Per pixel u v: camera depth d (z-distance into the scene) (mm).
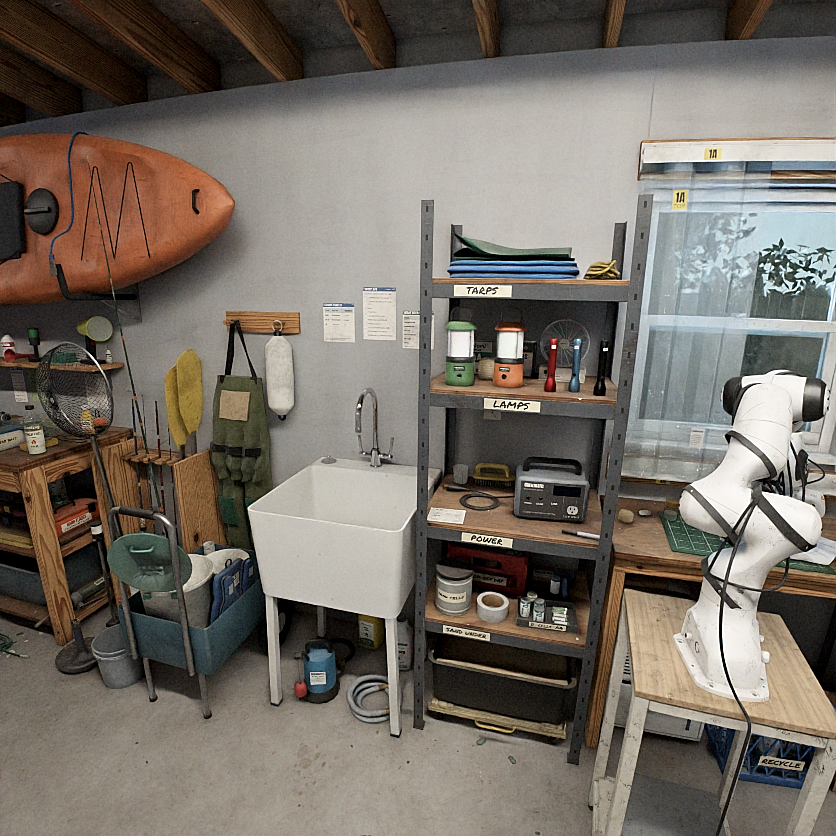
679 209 1501
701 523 974
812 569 1330
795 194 1512
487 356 1683
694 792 1256
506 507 1653
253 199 1960
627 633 1138
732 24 1459
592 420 1816
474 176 1720
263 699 1862
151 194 1817
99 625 2251
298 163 1875
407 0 1588
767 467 942
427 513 1525
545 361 1810
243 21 1524
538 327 1788
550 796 1495
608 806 1320
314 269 1963
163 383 2301
